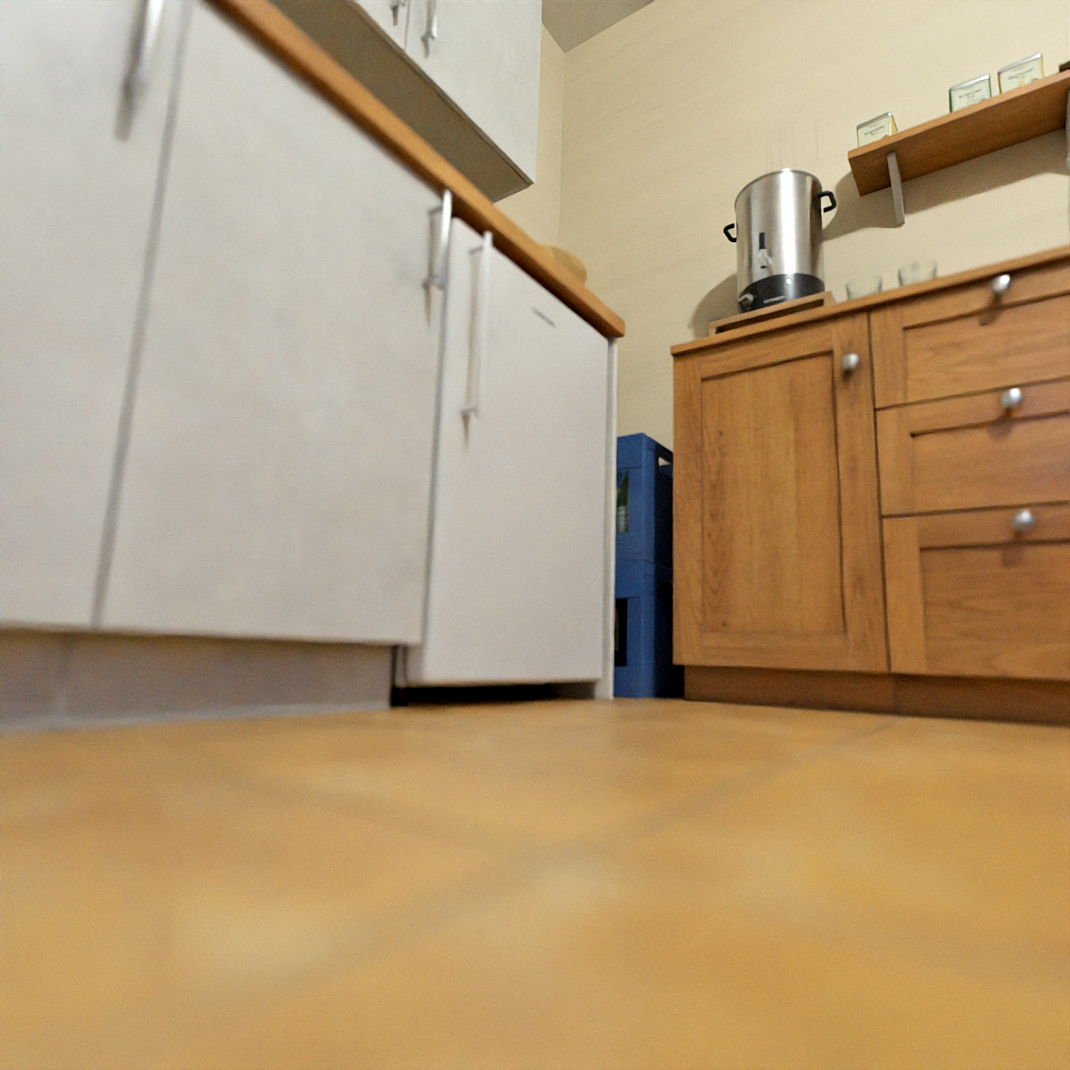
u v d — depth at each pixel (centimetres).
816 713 126.4
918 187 185.0
